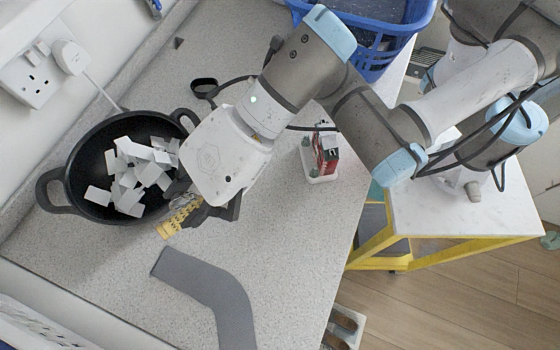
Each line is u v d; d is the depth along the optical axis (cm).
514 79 29.7
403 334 125.5
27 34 21.9
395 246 109.9
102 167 58.7
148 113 57.6
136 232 54.9
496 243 68.8
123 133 60.0
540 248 139.7
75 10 53.1
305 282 50.6
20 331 30.6
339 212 55.8
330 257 52.3
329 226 54.7
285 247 53.2
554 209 134.2
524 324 126.2
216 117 34.1
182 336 47.4
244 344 46.4
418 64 127.3
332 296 49.5
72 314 49.2
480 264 137.1
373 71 63.5
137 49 69.3
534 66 28.6
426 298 131.4
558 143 102.6
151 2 66.1
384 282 134.6
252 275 51.2
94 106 62.7
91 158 57.2
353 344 124.0
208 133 34.6
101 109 64.7
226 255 52.8
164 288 50.6
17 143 51.8
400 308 129.8
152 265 52.3
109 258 53.0
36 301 50.1
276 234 54.3
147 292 50.4
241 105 31.7
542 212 140.0
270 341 46.9
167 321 48.4
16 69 45.0
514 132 45.5
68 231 55.3
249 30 77.8
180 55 74.4
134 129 60.3
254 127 31.5
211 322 48.2
